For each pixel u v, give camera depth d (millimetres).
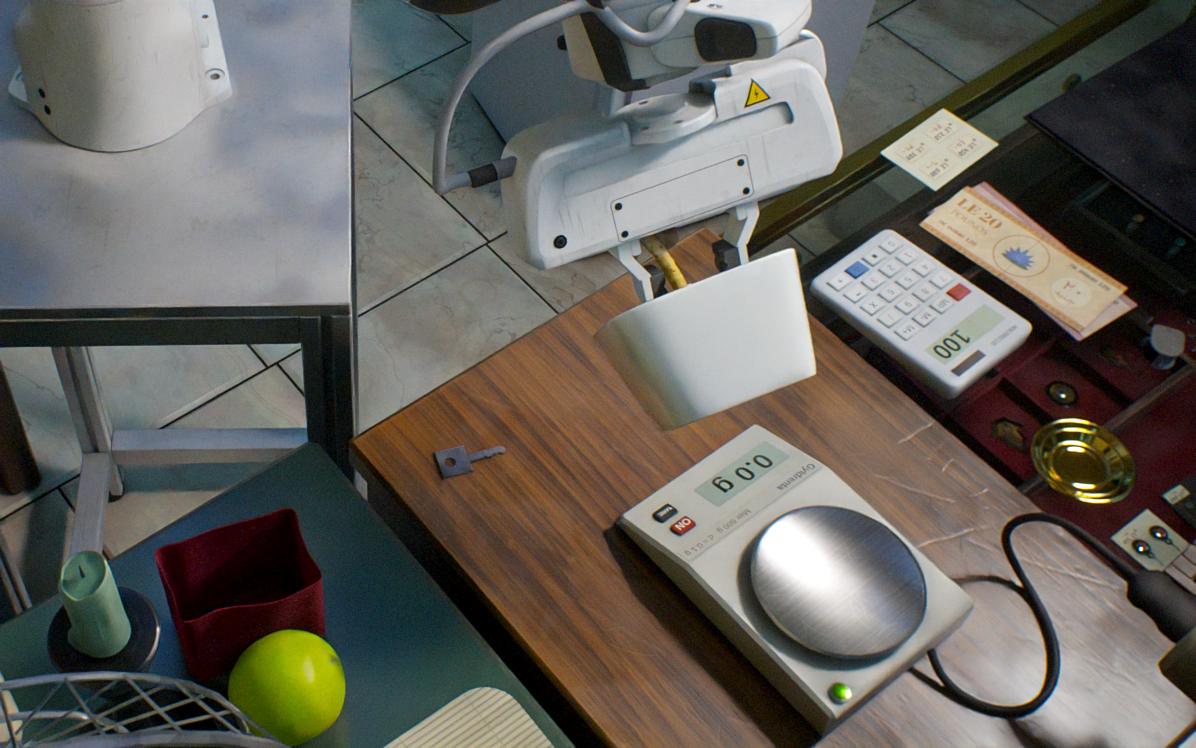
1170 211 1239
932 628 962
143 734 499
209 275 1105
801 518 1003
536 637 1003
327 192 1159
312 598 883
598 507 1068
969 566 1035
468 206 2502
